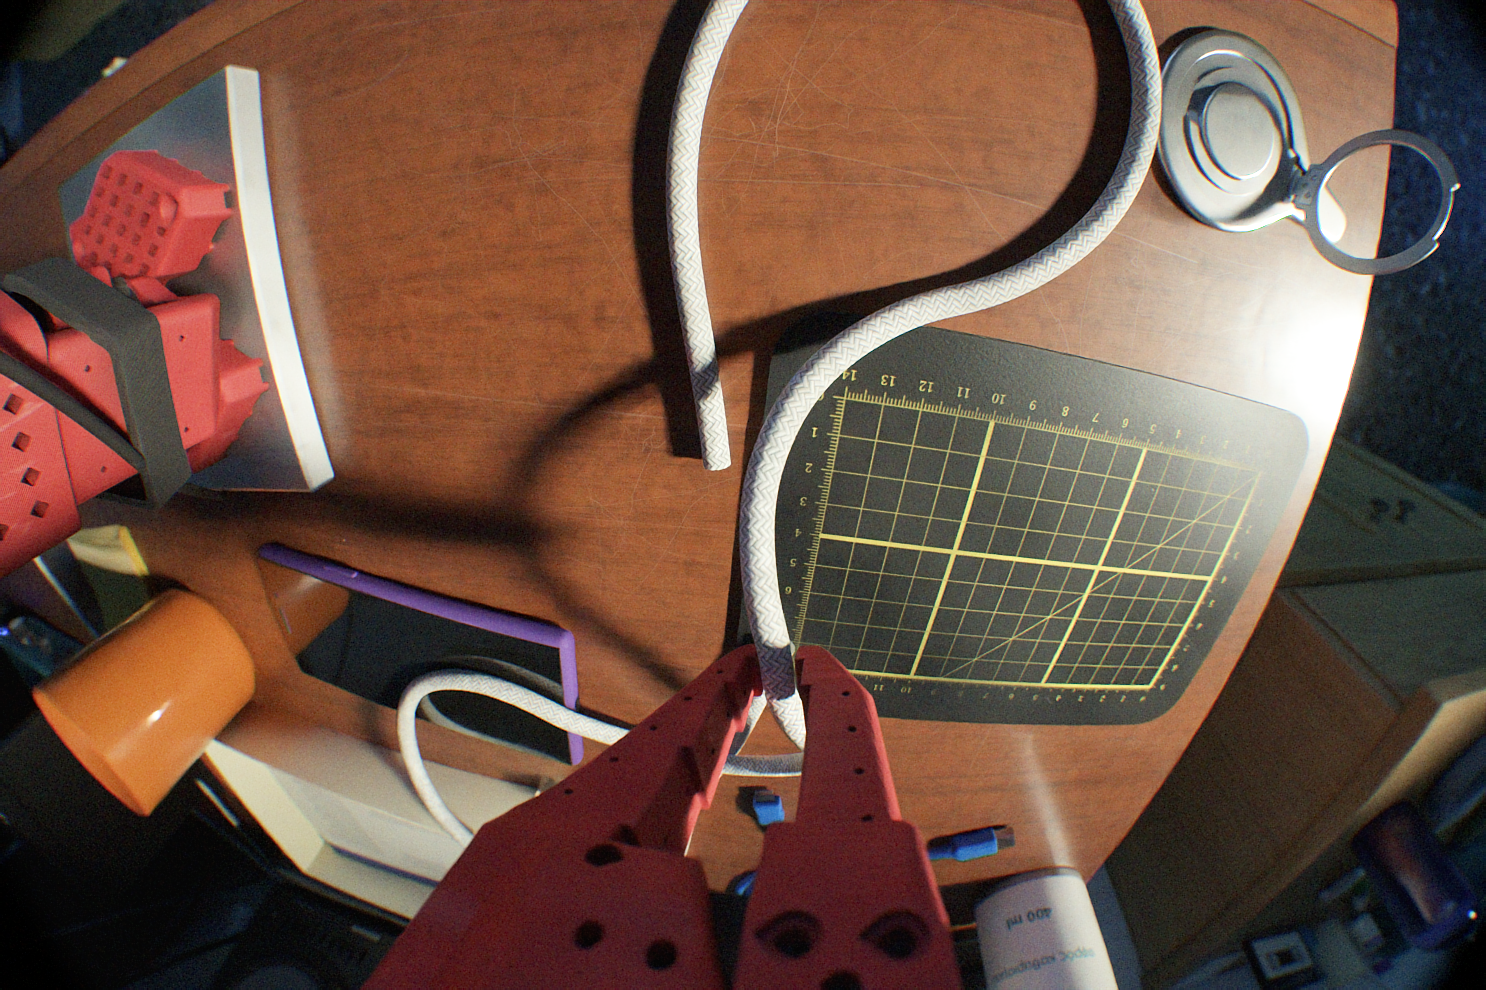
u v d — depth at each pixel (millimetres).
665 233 125
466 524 165
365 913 301
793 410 115
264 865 387
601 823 68
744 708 110
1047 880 223
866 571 156
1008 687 172
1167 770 194
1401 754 199
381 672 188
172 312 84
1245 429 127
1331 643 290
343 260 132
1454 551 339
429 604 171
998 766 194
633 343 137
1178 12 88
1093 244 110
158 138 103
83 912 248
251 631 209
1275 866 282
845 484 145
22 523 55
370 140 117
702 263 127
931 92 106
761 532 110
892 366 131
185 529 186
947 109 107
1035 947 194
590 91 111
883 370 132
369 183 122
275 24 101
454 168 120
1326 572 350
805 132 113
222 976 209
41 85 639
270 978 223
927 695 175
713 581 165
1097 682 169
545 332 137
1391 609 304
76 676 129
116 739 131
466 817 205
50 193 120
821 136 113
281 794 271
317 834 297
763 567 109
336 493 166
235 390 122
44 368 54
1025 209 115
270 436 144
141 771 138
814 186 118
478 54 108
